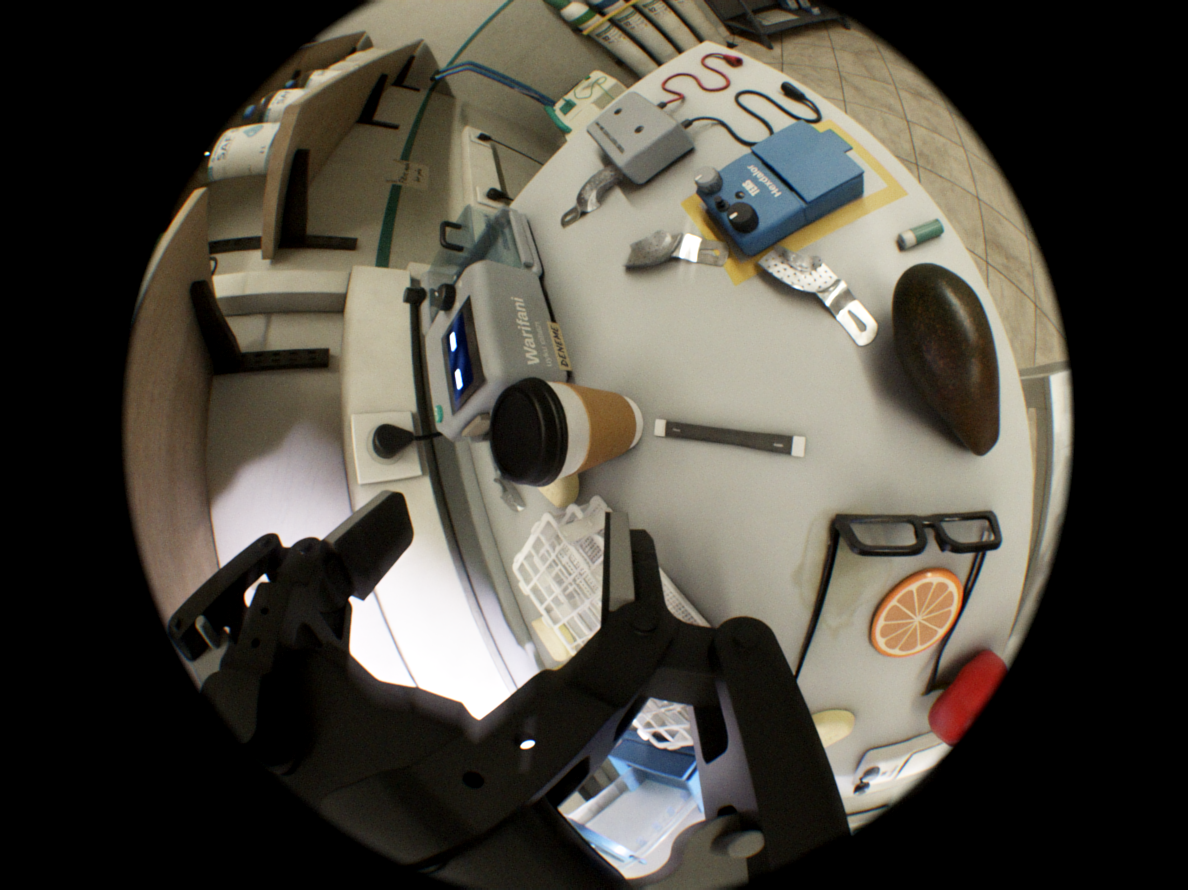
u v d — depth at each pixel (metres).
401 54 0.267
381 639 0.257
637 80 1.006
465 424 0.277
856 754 0.077
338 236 0.362
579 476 0.297
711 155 0.174
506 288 0.252
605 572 0.062
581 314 0.281
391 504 0.086
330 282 0.306
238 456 0.186
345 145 0.368
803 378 0.162
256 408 0.222
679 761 0.183
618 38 0.610
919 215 0.078
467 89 0.820
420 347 0.443
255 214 0.195
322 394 0.310
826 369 0.151
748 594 0.189
